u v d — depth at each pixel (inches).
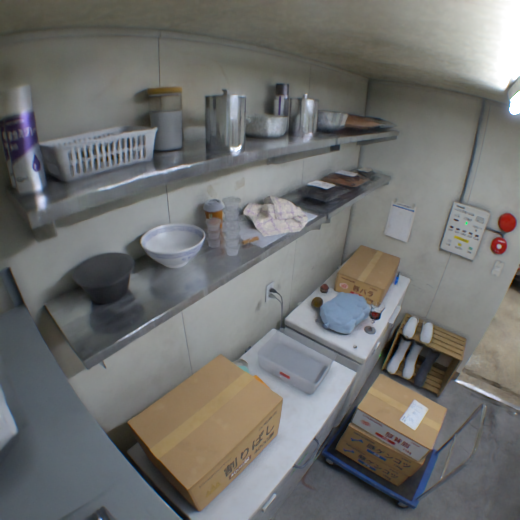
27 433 14.63
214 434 36.46
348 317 69.16
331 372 60.38
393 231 91.37
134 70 28.02
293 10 21.22
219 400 41.23
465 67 31.12
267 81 45.34
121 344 25.90
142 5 18.28
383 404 60.13
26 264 26.25
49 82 21.58
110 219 33.10
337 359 69.06
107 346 24.76
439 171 75.34
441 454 71.07
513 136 57.99
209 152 30.45
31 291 27.51
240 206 51.92
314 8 20.11
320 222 52.05
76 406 17.21
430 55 30.15
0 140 20.09
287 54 45.95
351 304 73.43
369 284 78.05
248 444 38.42
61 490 12.11
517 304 133.82
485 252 74.68
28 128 17.09
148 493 13.09
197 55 33.37
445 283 86.51
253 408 40.33
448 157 72.10
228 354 66.46
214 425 37.65
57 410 16.65
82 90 24.59
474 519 51.11
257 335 74.73
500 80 31.35
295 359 63.48
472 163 67.51
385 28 22.90
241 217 50.40
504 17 11.26
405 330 88.66
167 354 49.65
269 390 43.14
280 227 46.62
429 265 88.08
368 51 36.22
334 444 71.28
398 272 87.65
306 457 53.82
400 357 99.31
